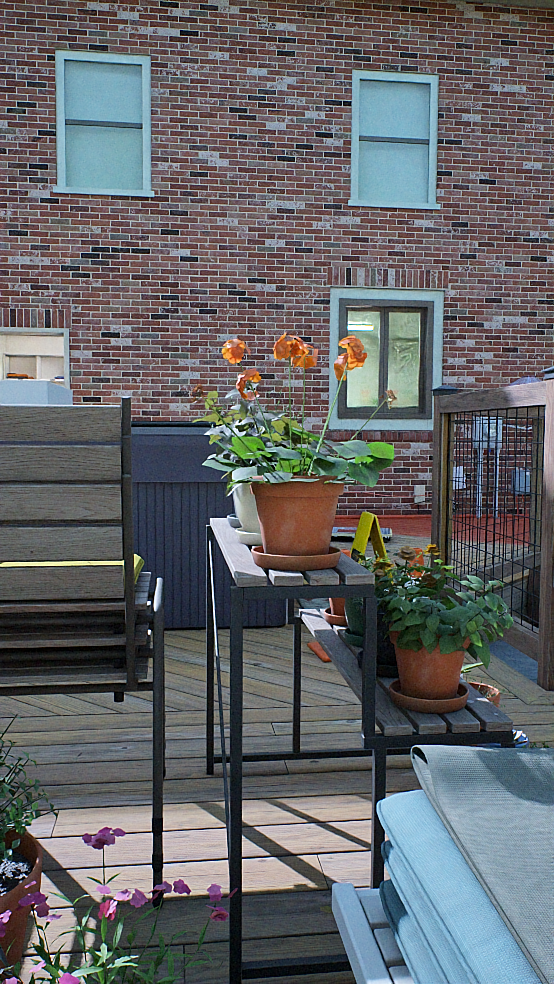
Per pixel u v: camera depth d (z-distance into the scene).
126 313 8.729
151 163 8.647
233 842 1.334
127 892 1.024
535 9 9.066
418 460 9.275
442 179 9.073
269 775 2.244
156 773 1.613
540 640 3.063
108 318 8.712
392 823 0.954
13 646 1.660
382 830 1.367
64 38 8.438
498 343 9.295
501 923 0.736
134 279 8.713
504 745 1.387
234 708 1.317
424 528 8.281
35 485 1.508
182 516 3.848
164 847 1.848
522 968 0.676
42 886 1.686
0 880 1.273
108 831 1.193
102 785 2.171
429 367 9.232
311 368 9.035
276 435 1.740
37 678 1.671
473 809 0.929
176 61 8.602
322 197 8.909
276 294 8.923
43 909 1.127
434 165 9.073
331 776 2.238
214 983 1.391
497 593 5.114
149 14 8.531
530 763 1.001
